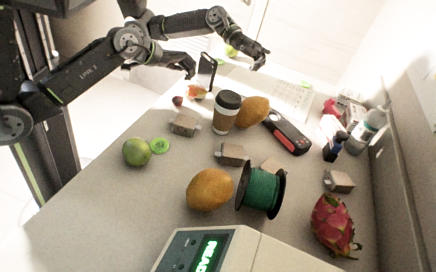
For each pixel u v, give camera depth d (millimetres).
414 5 928
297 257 323
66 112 940
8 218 1270
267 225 517
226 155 590
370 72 1106
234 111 618
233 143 667
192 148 624
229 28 763
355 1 1380
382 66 994
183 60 727
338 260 494
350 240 471
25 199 1354
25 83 525
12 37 425
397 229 496
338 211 469
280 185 487
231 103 604
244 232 333
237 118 682
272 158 615
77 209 459
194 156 607
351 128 779
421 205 487
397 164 589
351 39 1492
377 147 720
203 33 847
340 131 657
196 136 657
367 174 690
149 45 620
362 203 612
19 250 394
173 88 784
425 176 509
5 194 1351
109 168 535
